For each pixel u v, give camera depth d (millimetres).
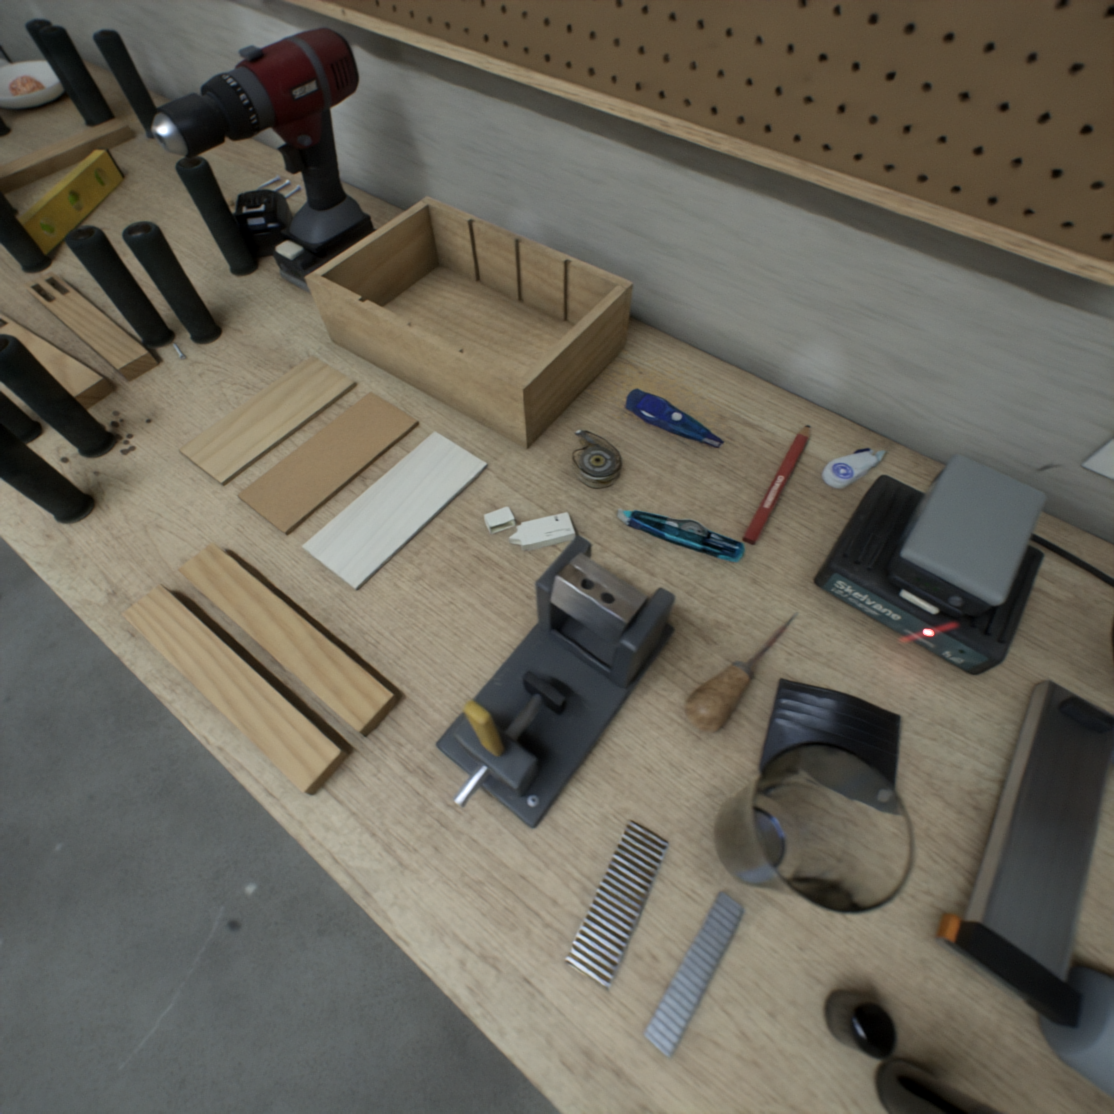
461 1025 1067
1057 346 465
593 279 626
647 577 528
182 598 517
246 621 485
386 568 532
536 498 573
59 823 1241
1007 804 407
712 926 388
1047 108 358
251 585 502
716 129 483
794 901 398
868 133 422
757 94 448
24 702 1375
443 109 673
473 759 429
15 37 1223
